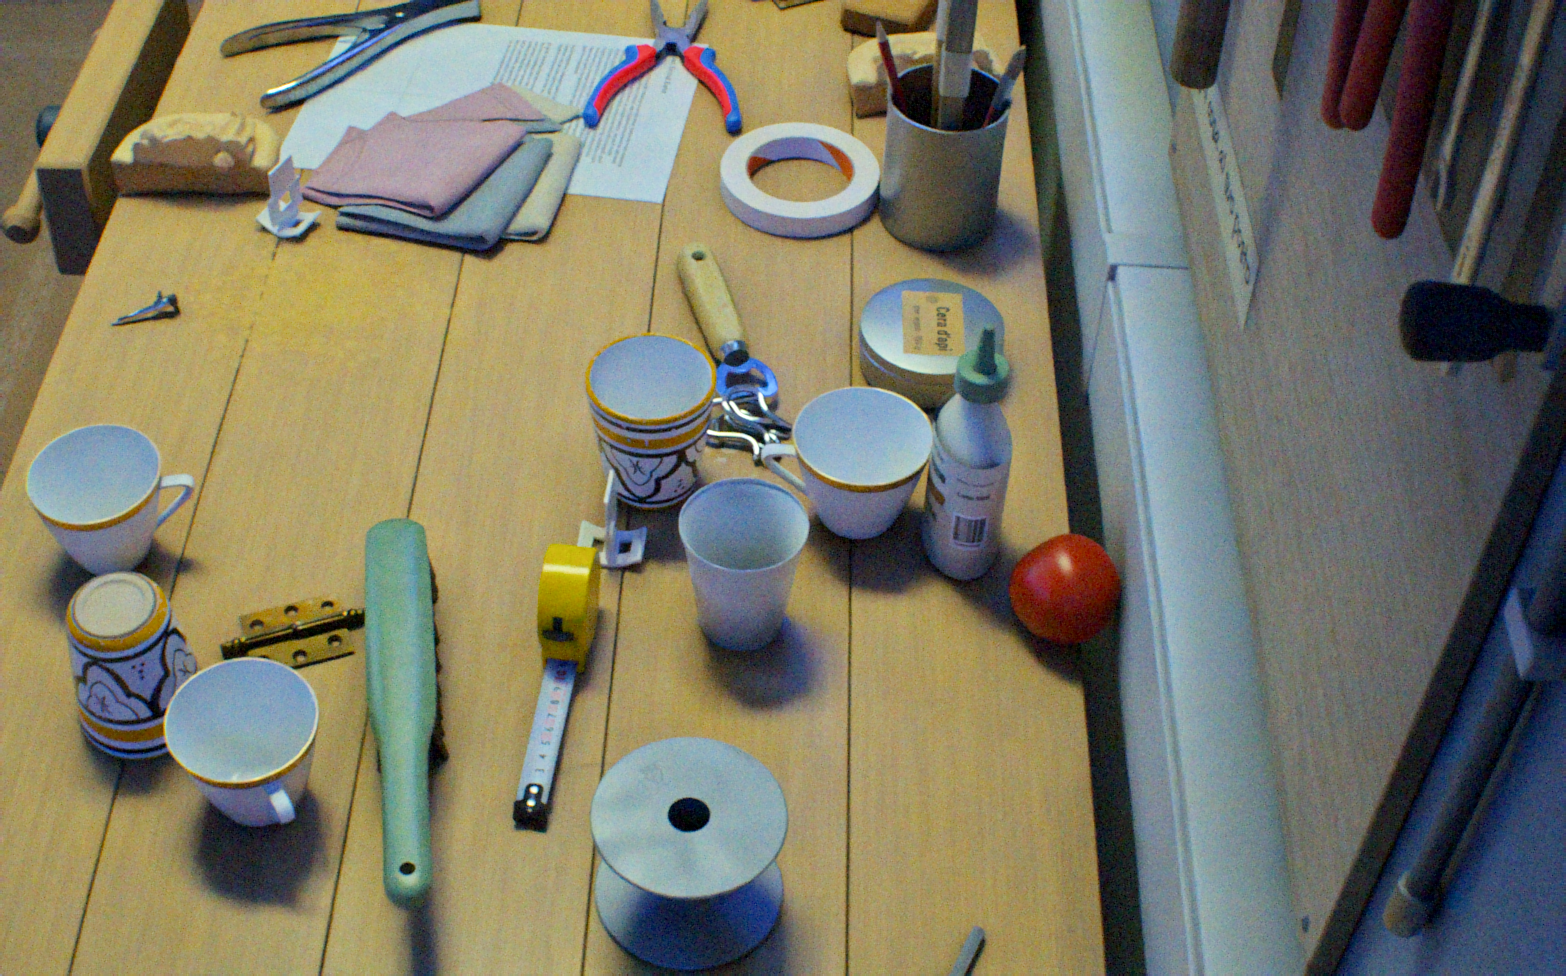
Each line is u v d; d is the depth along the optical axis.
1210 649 1.076
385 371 1.362
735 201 1.480
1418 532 0.785
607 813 1.038
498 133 1.503
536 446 1.318
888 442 1.283
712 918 1.075
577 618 1.162
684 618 1.223
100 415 1.323
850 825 1.124
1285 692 0.981
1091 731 1.660
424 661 1.125
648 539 1.266
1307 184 0.977
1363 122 0.795
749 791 1.051
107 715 1.107
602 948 1.063
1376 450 0.847
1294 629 0.970
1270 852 0.987
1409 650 0.788
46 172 1.518
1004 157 1.552
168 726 1.069
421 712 1.099
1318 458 0.941
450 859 1.097
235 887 1.076
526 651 1.200
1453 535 0.742
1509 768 0.710
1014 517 1.291
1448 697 0.767
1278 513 1.013
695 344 1.391
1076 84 1.473
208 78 1.594
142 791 1.116
